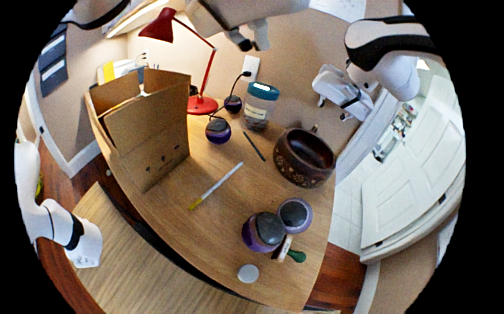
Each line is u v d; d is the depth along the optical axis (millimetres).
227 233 252
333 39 263
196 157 373
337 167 506
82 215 250
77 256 115
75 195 660
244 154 415
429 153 356
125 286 175
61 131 501
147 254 277
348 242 930
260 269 208
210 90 657
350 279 643
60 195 534
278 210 260
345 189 1423
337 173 523
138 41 668
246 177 358
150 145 229
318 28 265
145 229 668
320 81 278
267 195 331
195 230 243
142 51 719
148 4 203
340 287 605
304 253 219
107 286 138
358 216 1156
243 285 181
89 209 281
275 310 220
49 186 460
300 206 235
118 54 745
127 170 197
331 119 437
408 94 88
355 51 110
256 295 168
